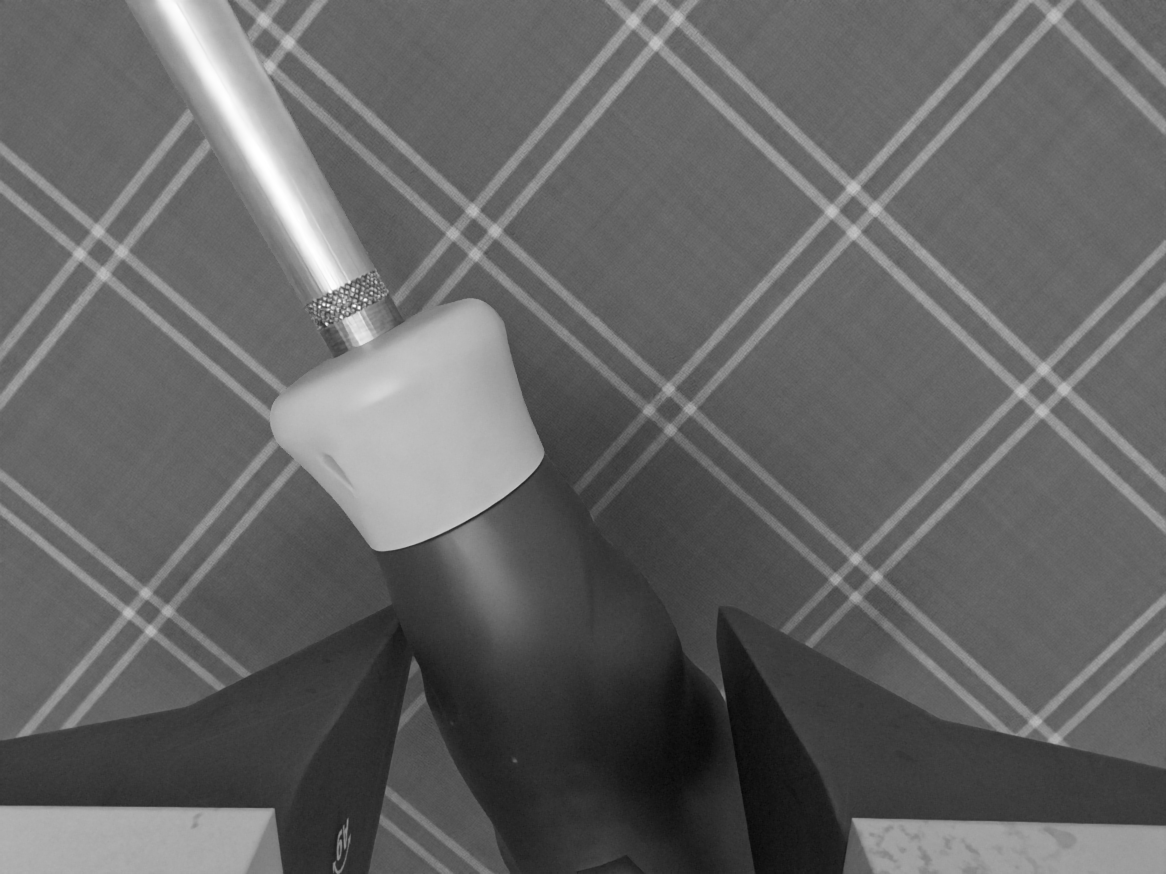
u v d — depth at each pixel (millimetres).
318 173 104
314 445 100
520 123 206
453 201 209
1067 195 207
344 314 105
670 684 114
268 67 206
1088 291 210
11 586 226
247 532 222
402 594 110
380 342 101
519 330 214
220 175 209
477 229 210
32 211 211
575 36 203
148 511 222
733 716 119
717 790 115
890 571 221
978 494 218
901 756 82
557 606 106
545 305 213
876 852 67
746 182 208
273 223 102
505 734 107
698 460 218
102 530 223
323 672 101
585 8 202
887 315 212
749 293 211
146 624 226
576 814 108
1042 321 211
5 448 220
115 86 207
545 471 112
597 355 214
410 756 231
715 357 214
